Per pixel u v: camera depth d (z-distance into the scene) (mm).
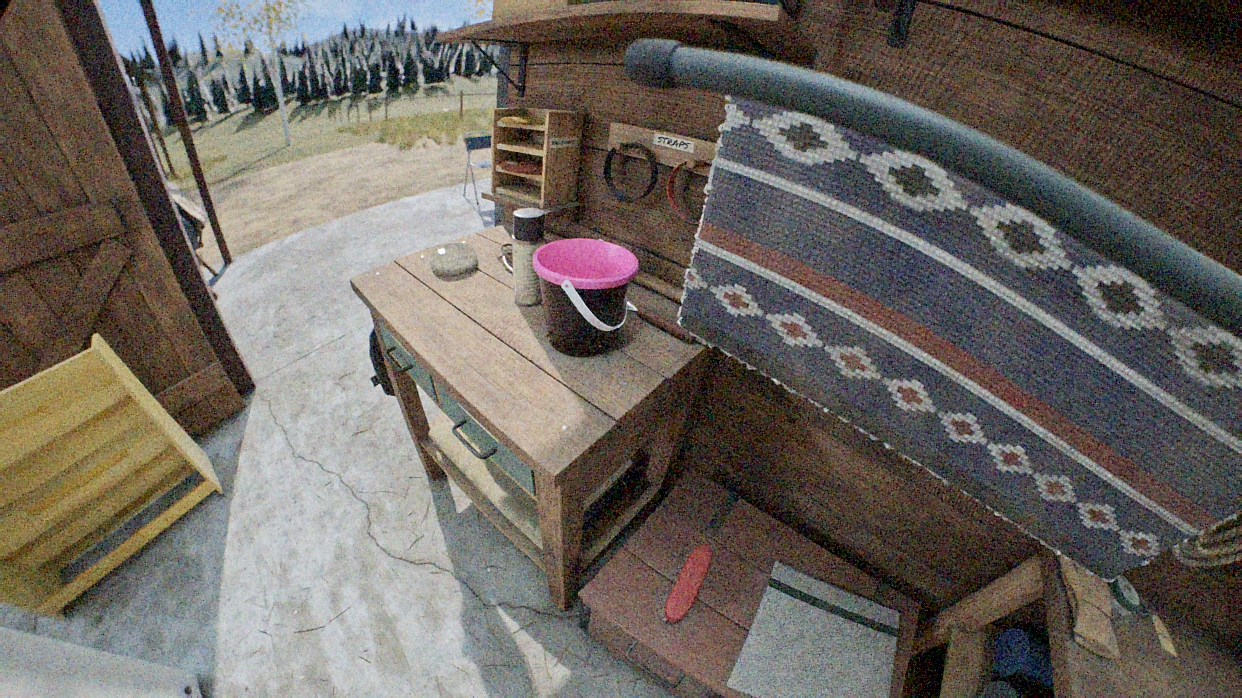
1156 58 185
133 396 649
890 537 834
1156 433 168
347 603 912
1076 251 183
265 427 1334
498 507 1021
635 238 941
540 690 860
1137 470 185
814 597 773
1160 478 171
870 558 903
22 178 378
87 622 495
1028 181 116
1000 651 585
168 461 891
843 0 411
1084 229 109
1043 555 504
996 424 282
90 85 462
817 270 351
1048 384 233
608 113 806
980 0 290
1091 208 102
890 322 324
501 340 713
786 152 317
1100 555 225
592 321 613
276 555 941
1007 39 296
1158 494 174
